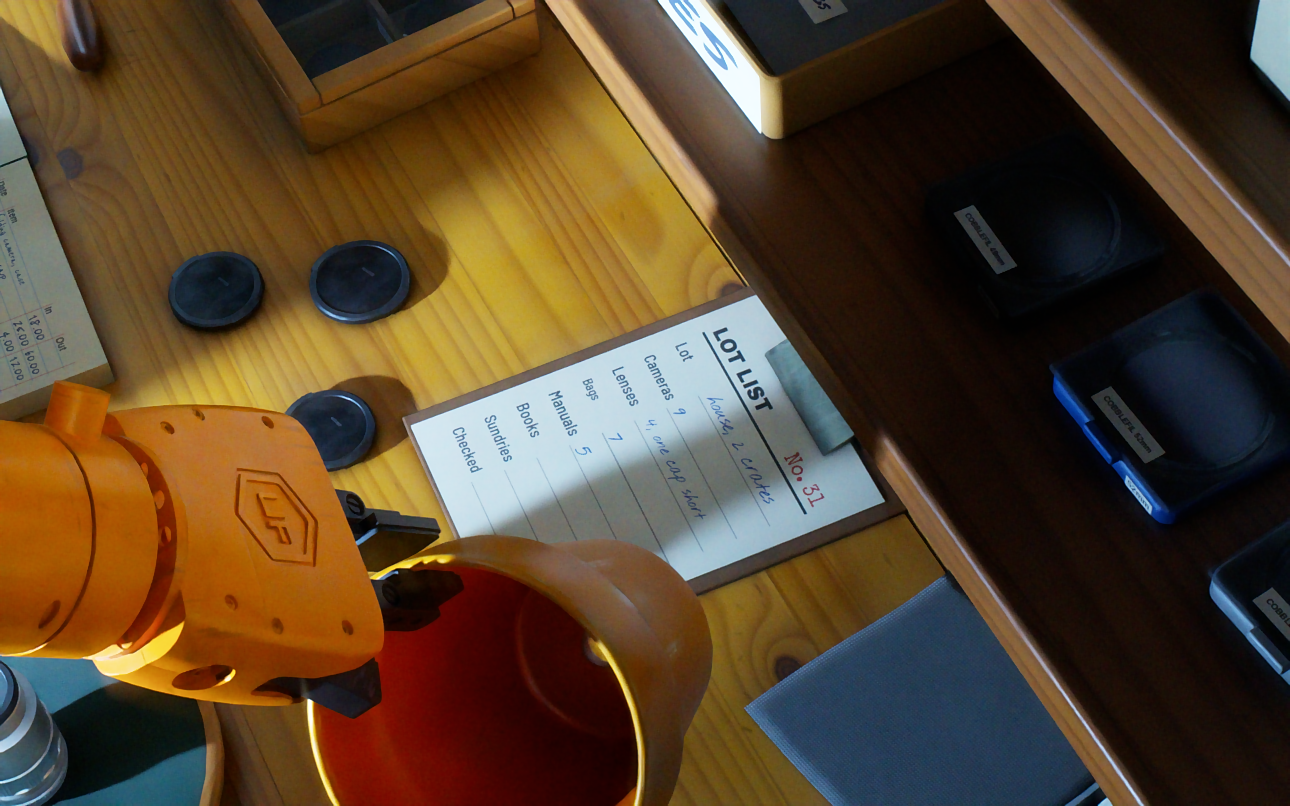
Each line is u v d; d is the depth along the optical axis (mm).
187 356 1324
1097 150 808
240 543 775
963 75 845
